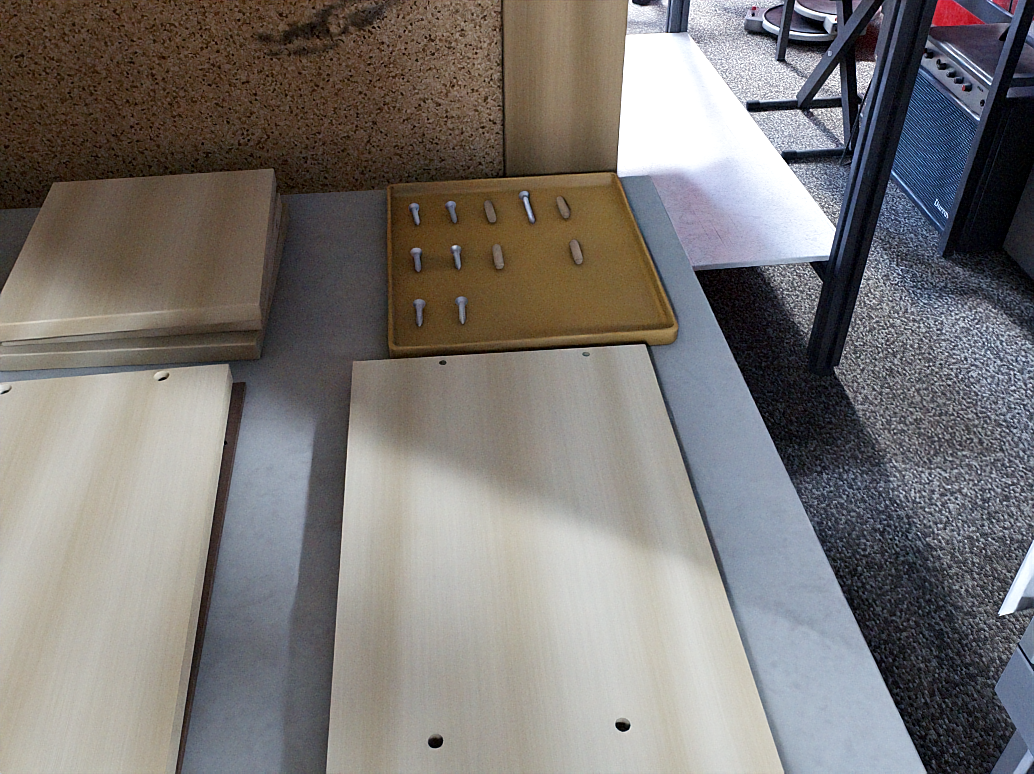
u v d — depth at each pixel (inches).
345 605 16.11
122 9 25.62
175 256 22.79
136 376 20.57
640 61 92.54
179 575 16.42
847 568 56.45
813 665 15.76
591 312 23.25
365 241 26.02
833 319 66.95
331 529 18.04
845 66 96.36
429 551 17.01
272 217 24.93
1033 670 14.94
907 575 56.05
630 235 25.97
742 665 15.21
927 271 80.93
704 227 68.51
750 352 72.42
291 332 22.84
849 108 96.31
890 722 14.97
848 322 67.31
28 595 16.11
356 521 17.56
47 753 13.93
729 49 119.92
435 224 26.49
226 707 15.19
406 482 18.33
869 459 63.50
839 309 66.99
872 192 61.23
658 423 19.62
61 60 26.28
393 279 24.21
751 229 68.28
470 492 18.12
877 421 66.39
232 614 16.56
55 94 26.84
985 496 60.92
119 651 15.25
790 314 76.20
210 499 17.99
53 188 25.36
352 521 17.57
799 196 71.96
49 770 13.73
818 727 14.91
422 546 17.10
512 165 29.43
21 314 20.97
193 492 17.92
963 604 54.47
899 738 14.77
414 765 13.93
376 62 27.25
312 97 27.68
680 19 98.11
